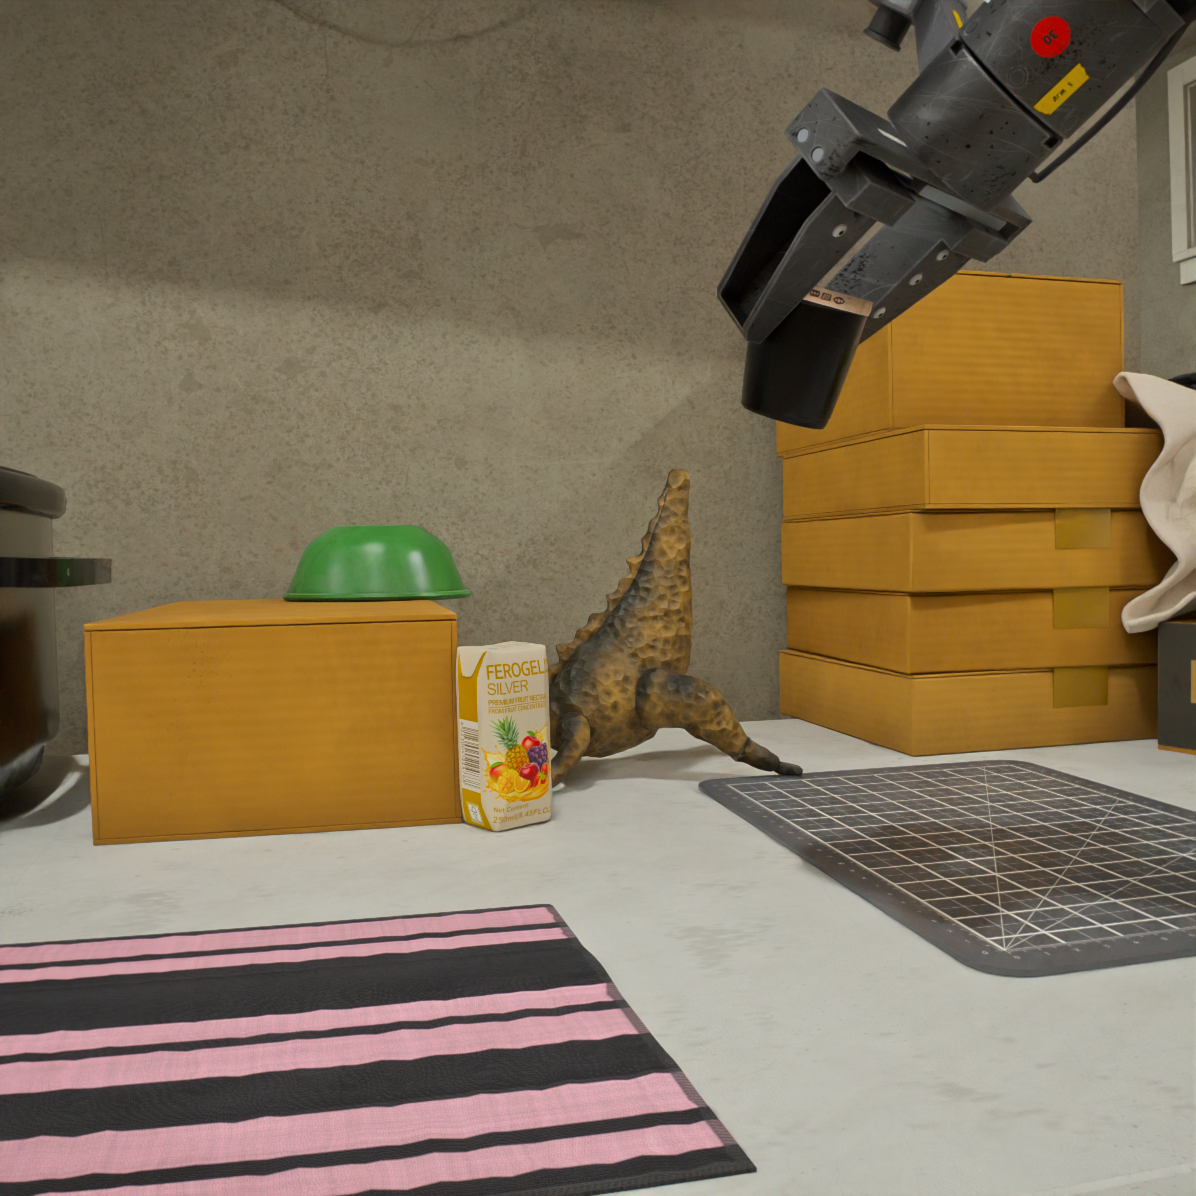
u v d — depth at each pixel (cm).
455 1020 36.4
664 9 106.5
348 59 99.7
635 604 76.5
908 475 82.1
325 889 51.7
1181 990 37.5
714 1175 26.9
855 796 67.9
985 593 82.9
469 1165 27.5
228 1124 29.5
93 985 39.6
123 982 39.9
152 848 59.5
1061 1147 27.8
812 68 110.2
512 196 103.6
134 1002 37.7
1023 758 80.3
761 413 48.0
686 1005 37.6
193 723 61.0
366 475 101.4
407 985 39.1
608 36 105.3
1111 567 84.4
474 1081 32.0
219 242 97.7
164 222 96.6
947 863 52.9
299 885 52.4
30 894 51.2
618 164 105.9
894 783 71.4
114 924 46.9
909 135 41.4
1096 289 89.4
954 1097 30.7
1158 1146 27.6
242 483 98.9
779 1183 26.7
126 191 95.7
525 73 103.5
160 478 97.2
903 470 82.7
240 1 97.4
